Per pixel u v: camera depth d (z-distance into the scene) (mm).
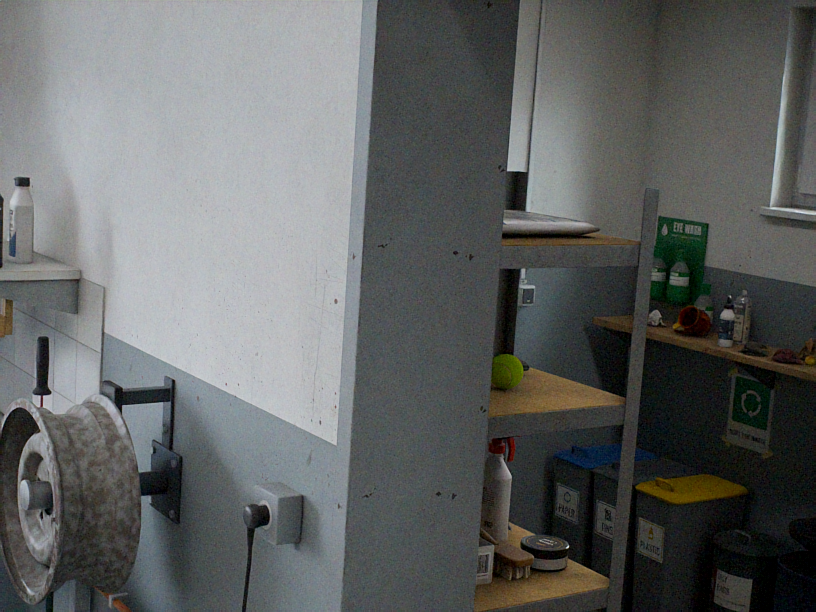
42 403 3011
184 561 2670
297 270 2252
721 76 4969
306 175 2217
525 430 2397
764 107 4804
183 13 2598
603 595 2571
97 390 3024
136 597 2884
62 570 2469
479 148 2150
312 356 2218
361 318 2080
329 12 2140
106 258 2971
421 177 2099
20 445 2713
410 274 2117
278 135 2293
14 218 3107
